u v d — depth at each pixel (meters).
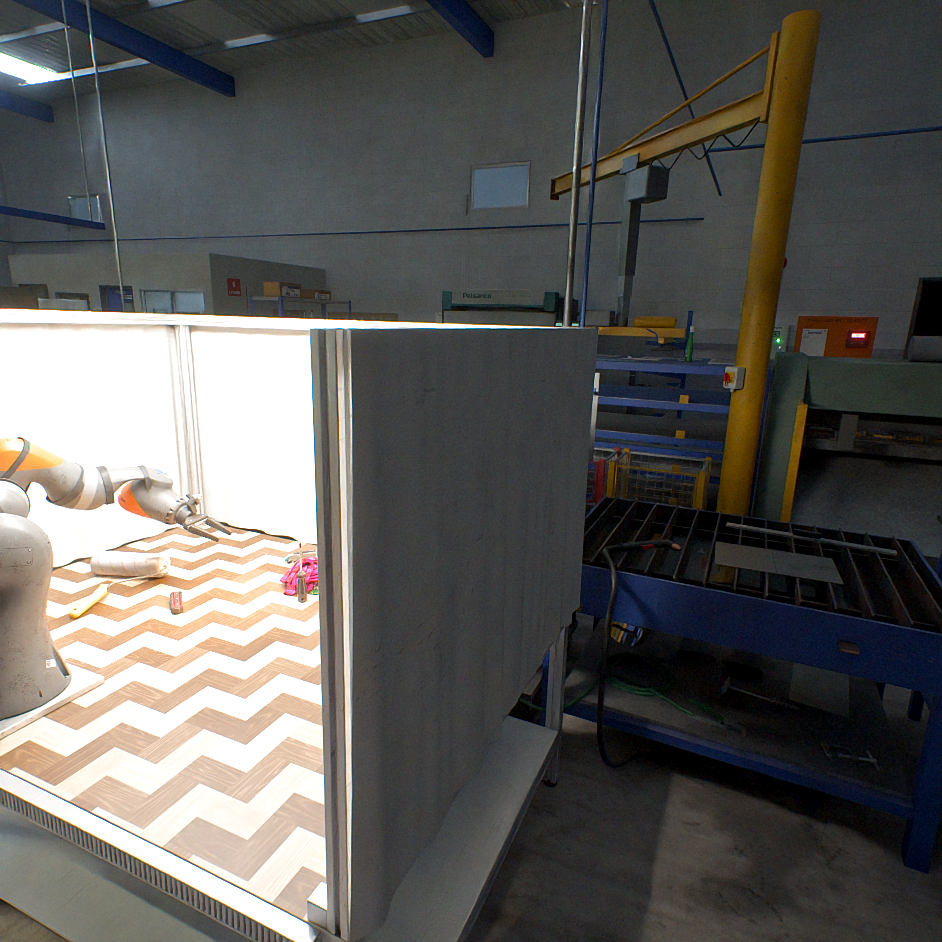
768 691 2.470
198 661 1.672
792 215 5.969
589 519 2.793
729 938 1.708
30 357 2.091
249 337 2.490
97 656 1.688
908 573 2.281
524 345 1.271
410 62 11.479
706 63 9.516
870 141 8.873
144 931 1.442
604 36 2.630
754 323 3.671
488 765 1.982
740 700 2.404
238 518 2.709
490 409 1.160
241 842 1.110
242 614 1.936
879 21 8.589
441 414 0.965
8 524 1.391
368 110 12.025
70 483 1.805
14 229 17.180
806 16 3.293
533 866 1.902
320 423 0.767
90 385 2.292
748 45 9.252
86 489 1.838
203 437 2.706
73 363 2.221
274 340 2.436
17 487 1.600
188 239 14.626
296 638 1.801
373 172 12.244
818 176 9.202
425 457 0.930
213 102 13.529
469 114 11.205
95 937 1.428
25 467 1.713
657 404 4.553
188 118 13.902
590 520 2.814
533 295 9.923
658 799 2.181
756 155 9.474
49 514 2.216
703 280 6.405
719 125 3.942
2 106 14.658
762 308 3.638
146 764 1.294
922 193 5.537
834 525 4.046
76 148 15.553
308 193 12.976
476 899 1.532
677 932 1.718
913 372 3.704
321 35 11.386
